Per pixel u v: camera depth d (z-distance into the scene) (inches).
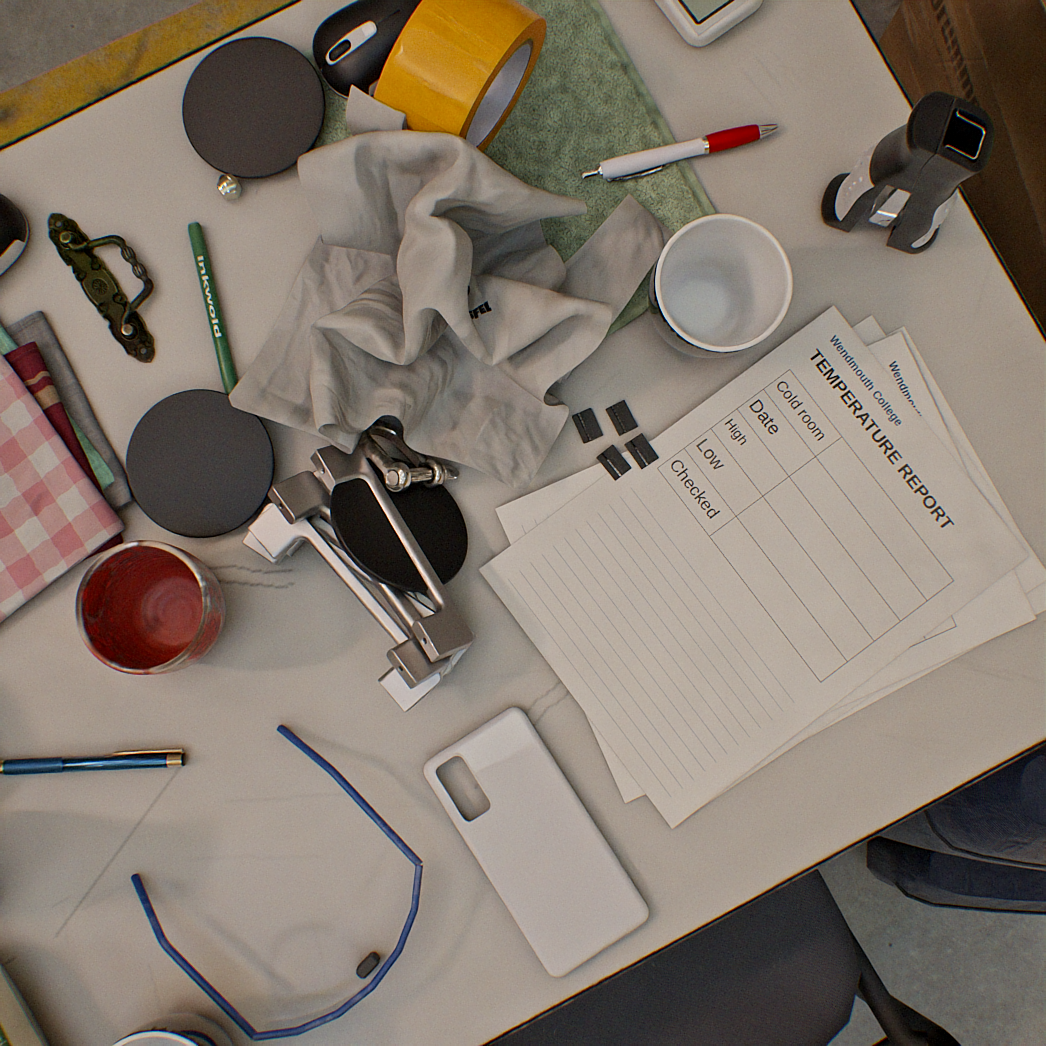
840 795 37.86
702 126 39.72
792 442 38.64
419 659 35.69
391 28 38.37
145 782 37.86
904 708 38.09
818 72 39.89
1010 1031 65.14
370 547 36.19
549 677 38.16
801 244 39.38
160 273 39.27
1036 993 65.31
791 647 38.11
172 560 37.46
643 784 37.75
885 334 39.13
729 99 39.80
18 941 37.44
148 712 38.05
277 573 38.44
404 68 35.46
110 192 39.50
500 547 38.52
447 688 38.13
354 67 38.63
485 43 35.16
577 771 37.91
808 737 38.01
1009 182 59.36
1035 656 38.24
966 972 65.40
